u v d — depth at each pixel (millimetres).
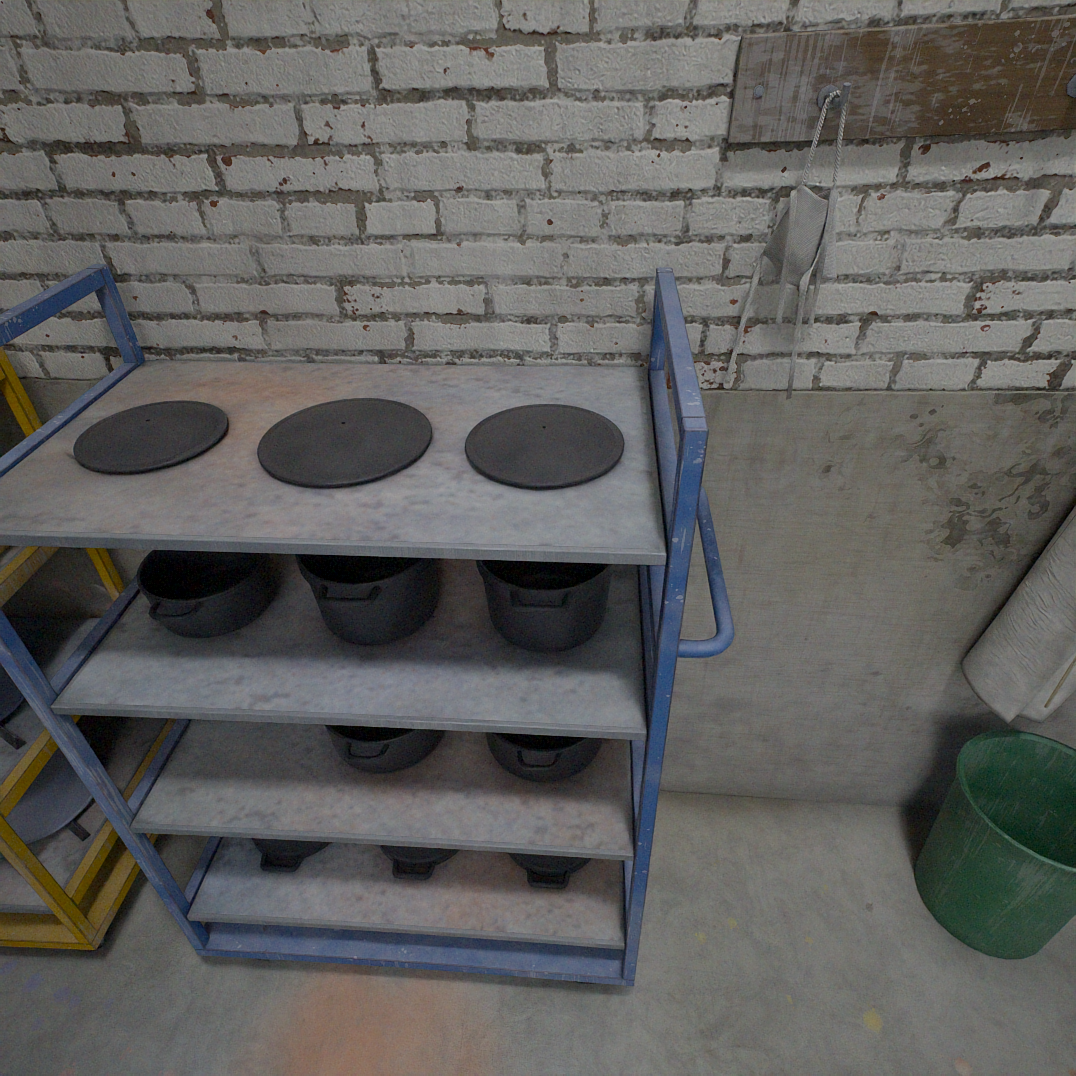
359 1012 1580
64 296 1079
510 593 1026
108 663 1131
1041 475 1299
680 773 1919
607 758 1339
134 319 1262
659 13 945
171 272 1205
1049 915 1495
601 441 970
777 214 1075
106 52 1026
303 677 1095
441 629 1168
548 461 929
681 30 953
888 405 1240
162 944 1706
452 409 1092
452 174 1077
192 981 1641
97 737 1807
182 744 1393
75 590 1680
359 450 957
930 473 1313
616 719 1017
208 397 1143
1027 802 1690
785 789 1922
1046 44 919
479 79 1003
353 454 952
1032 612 1358
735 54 964
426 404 1107
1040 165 1016
